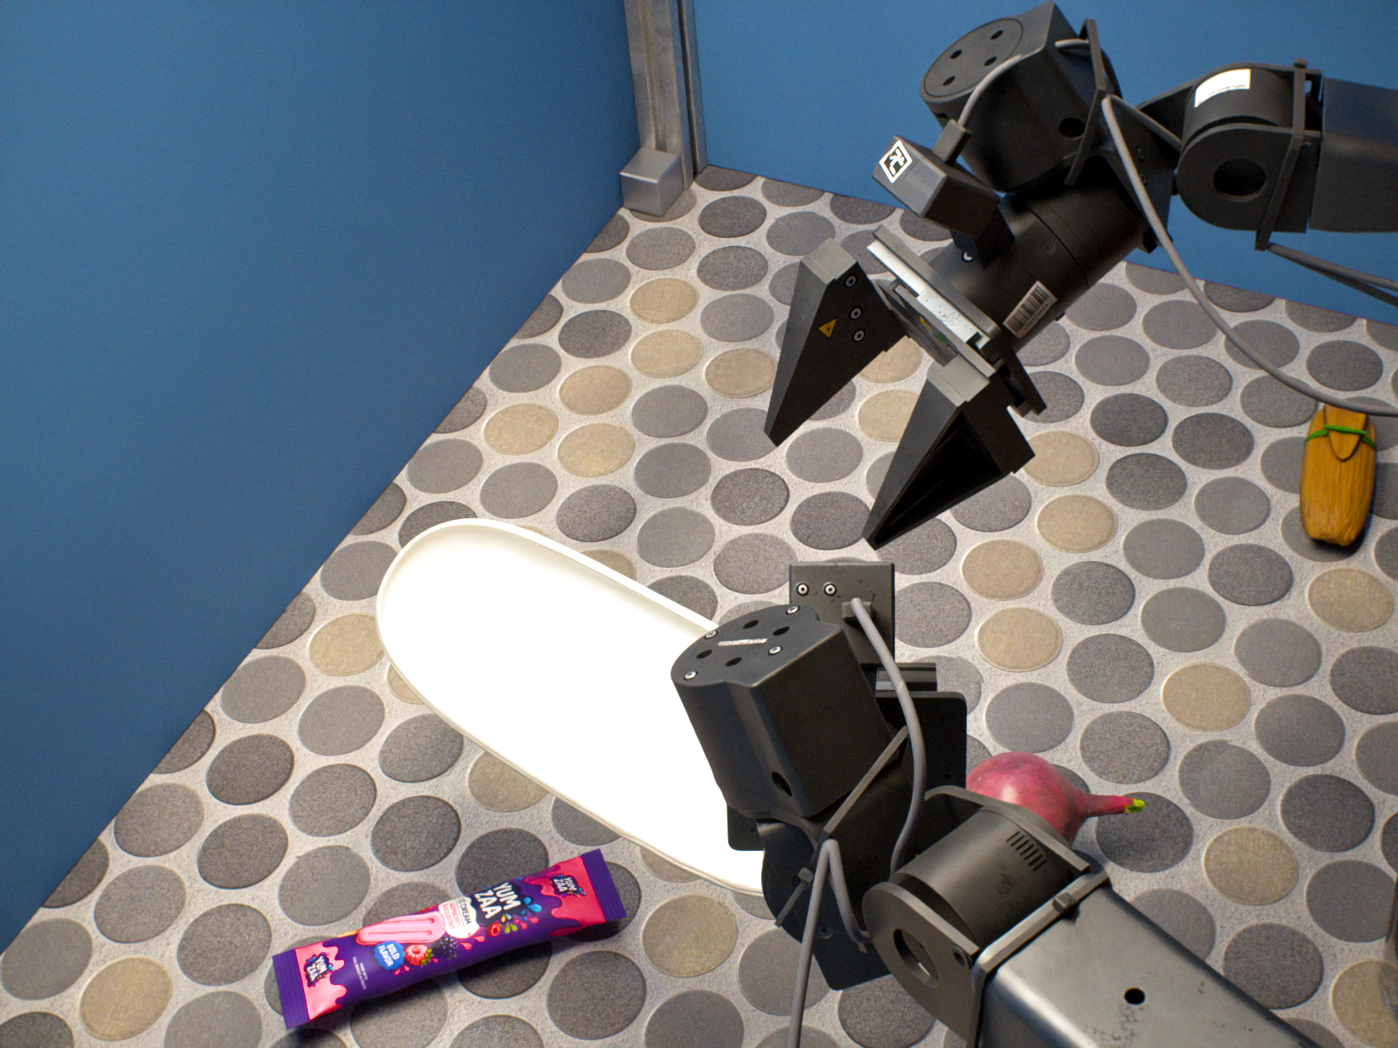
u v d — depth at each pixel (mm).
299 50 1242
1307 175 938
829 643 751
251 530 1337
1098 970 675
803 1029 1146
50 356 1115
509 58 1468
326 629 1385
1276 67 961
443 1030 1161
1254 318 1542
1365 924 1167
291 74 1241
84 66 1076
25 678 1170
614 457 1484
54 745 1210
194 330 1225
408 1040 1158
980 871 713
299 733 1323
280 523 1366
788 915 795
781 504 1438
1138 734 1275
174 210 1177
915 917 706
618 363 1556
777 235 1653
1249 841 1213
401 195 1390
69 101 1073
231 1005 1182
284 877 1243
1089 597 1357
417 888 1231
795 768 748
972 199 939
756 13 1599
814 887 743
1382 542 1373
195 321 1223
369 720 1326
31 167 1061
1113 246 993
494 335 1560
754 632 786
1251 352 916
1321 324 1533
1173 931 1174
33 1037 1175
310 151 1281
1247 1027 649
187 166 1176
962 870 714
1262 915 1177
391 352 1433
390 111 1349
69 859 1253
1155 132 957
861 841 763
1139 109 998
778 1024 1149
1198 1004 659
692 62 1647
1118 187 987
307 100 1263
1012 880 712
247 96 1209
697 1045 1144
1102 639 1331
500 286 1548
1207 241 1551
